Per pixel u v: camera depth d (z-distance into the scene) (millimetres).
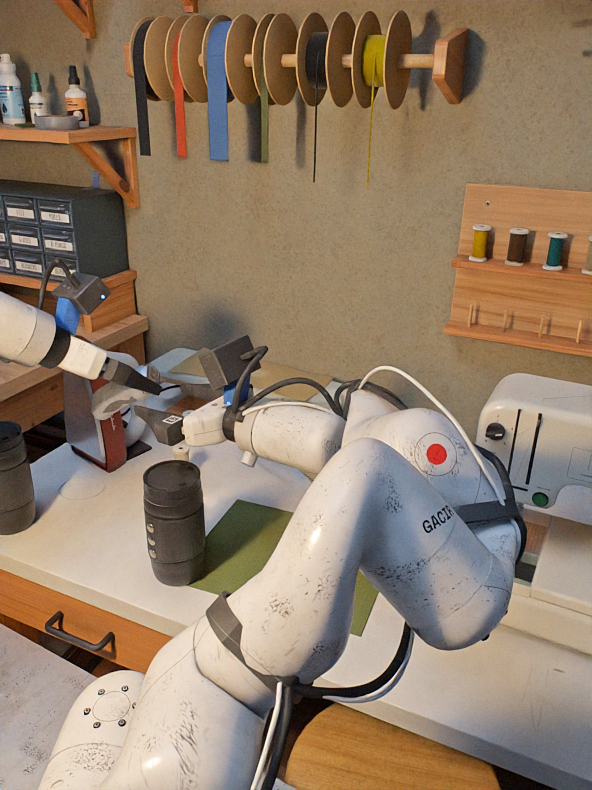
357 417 738
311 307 1353
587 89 1013
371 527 463
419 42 1087
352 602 463
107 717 527
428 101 1114
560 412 771
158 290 1502
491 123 1086
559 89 1028
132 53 1134
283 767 1498
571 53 1004
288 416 797
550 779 704
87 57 1358
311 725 1066
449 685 787
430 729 751
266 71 1048
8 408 1225
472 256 1134
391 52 979
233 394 848
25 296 1648
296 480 1186
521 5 1009
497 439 804
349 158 1207
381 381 1348
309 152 1234
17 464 992
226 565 975
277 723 1600
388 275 1258
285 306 1378
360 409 749
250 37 1113
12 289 1699
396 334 1296
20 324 824
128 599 908
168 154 1362
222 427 858
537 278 1134
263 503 1120
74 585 941
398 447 578
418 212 1190
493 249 1147
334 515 449
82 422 1176
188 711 445
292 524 471
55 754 515
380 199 1210
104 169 1316
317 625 445
